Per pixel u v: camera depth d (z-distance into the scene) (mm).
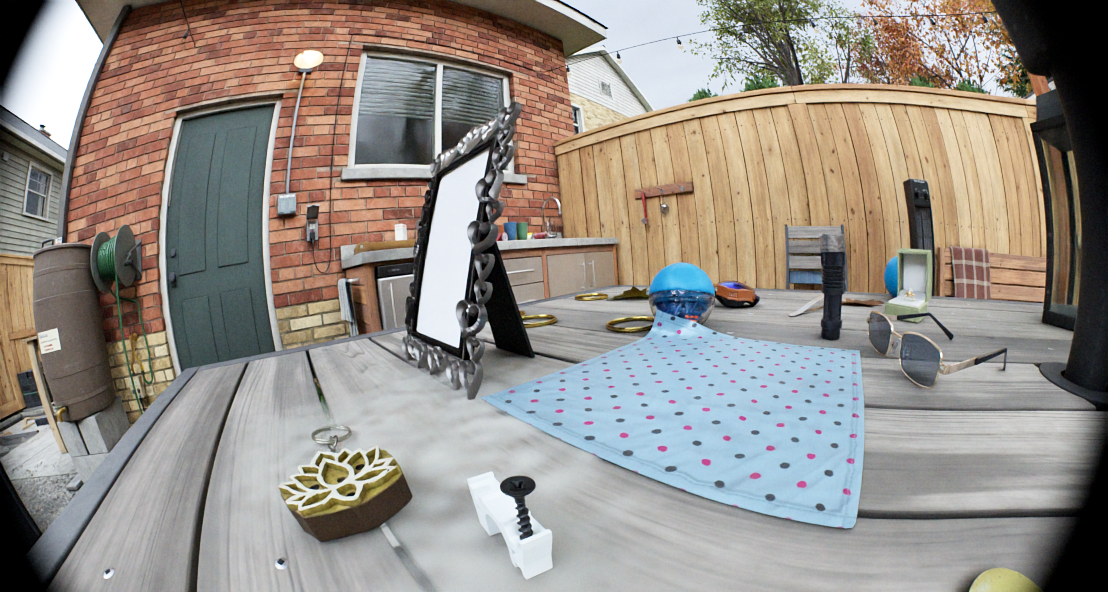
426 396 212
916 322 183
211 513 55
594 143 2634
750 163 1756
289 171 1460
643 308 476
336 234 1753
